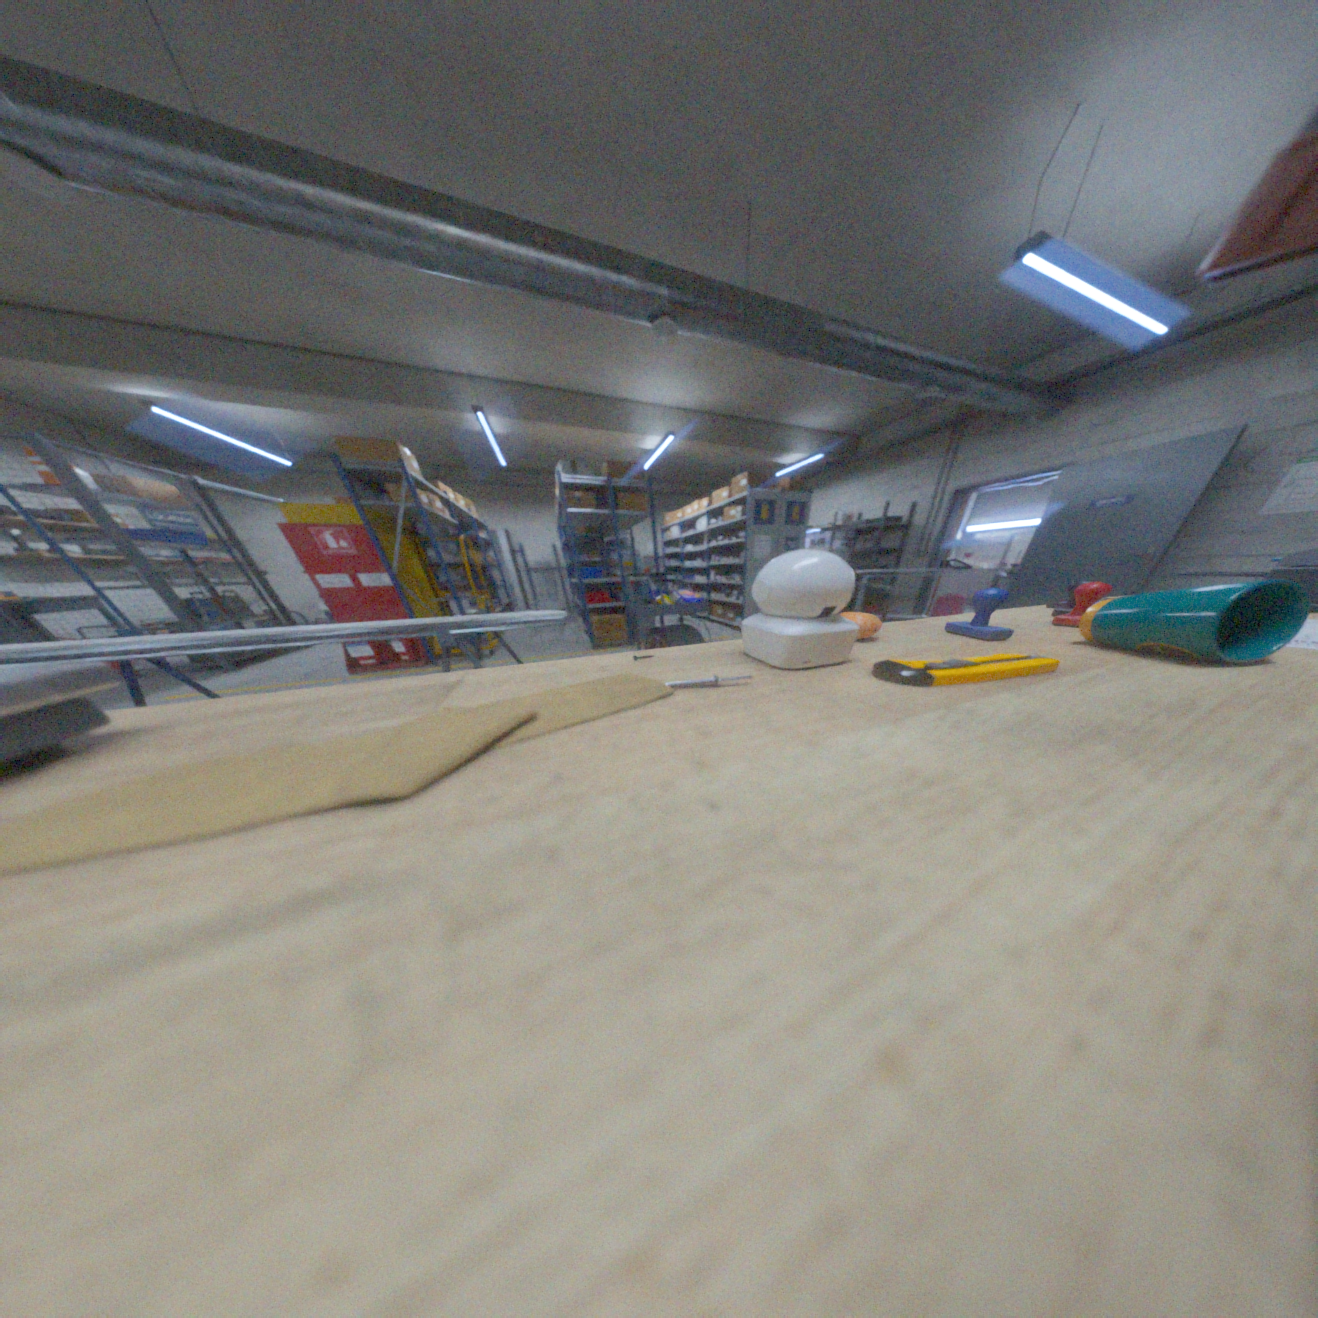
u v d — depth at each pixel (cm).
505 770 14.8
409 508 240.6
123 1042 6.4
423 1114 5.4
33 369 223.9
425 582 322.0
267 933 8.2
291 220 115.2
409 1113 5.4
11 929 8.5
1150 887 8.8
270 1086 5.8
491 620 140.9
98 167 99.4
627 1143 5.1
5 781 14.9
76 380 237.2
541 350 261.1
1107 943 7.6
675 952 7.6
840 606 26.3
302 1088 5.7
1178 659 28.2
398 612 276.1
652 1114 5.4
